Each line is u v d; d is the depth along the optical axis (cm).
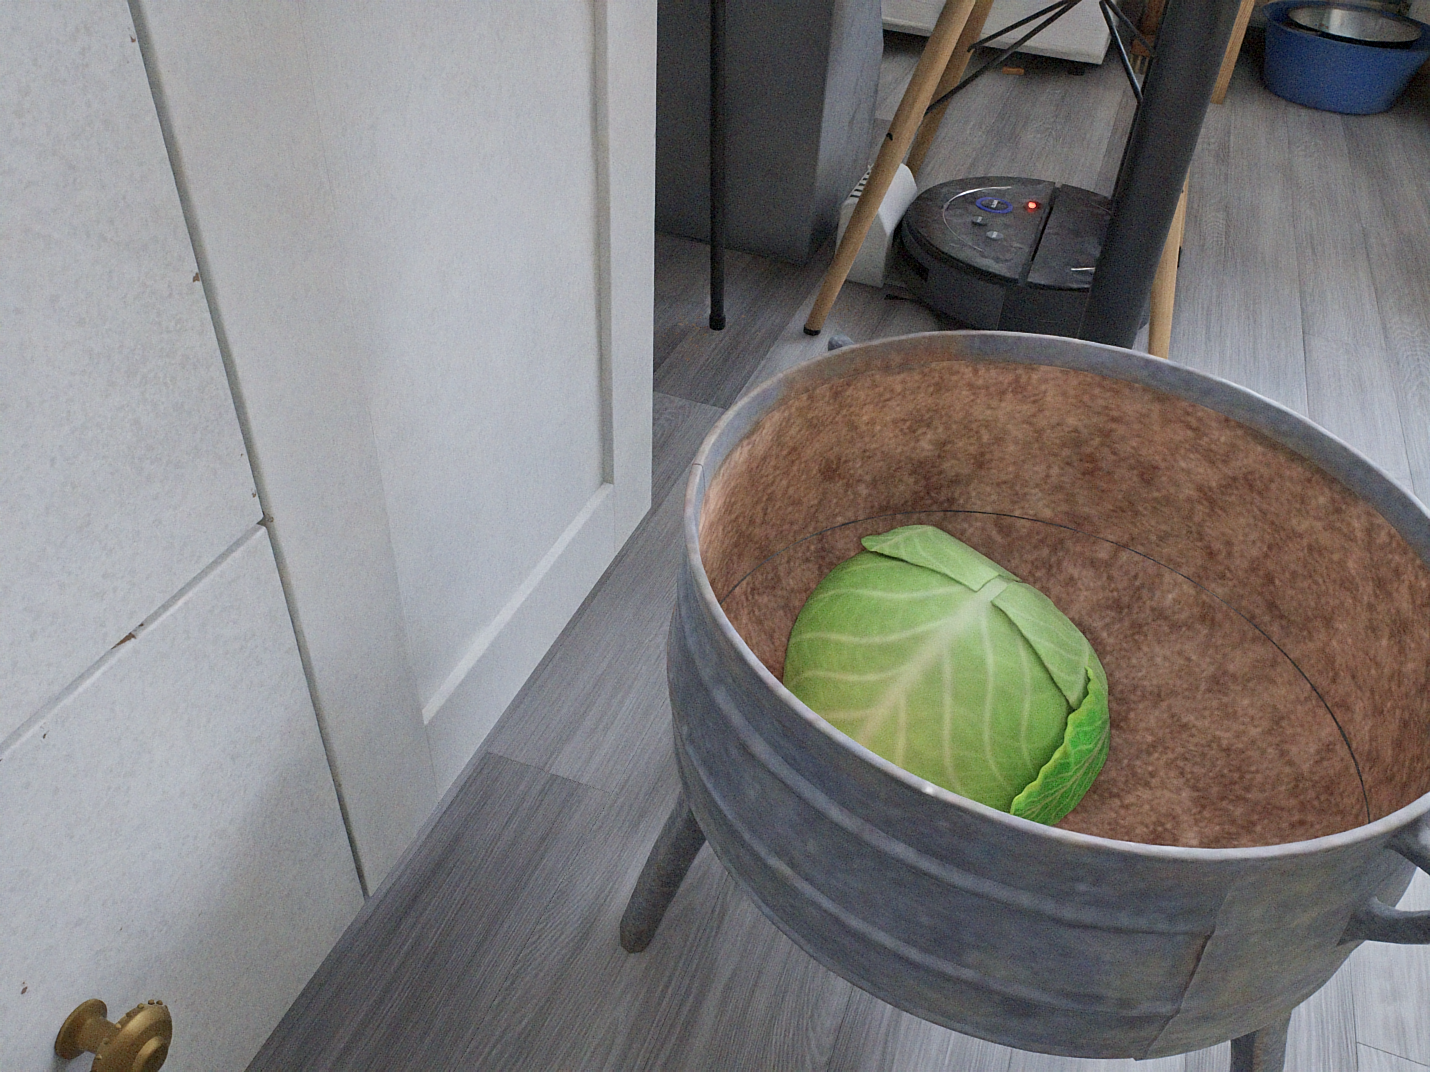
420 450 56.7
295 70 40.3
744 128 137.0
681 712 54.1
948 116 194.5
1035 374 69.2
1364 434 122.1
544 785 78.5
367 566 53.4
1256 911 41.8
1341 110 209.8
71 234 33.3
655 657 88.9
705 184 143.0
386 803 61.4
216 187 38.2
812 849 46.3
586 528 79.3
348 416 48.8
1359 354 136.4
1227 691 69.3
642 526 101.6
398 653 58.4
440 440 58.4
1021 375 69.4
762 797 47.7
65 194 32.7
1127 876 40.3
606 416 78.8
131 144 34.4
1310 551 64.5
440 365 56.5
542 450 70.7
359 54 44.6
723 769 49.9
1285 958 44.3
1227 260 155.3
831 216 150.8
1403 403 127.9
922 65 116.7
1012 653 61.0
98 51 32.5
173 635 41.9
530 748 81.0
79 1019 42.0
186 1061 49.8
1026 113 198.6
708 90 135.8
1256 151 191.0
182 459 40.0
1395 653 58.8
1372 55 200.9
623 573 96.4
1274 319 142.2
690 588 51.9
